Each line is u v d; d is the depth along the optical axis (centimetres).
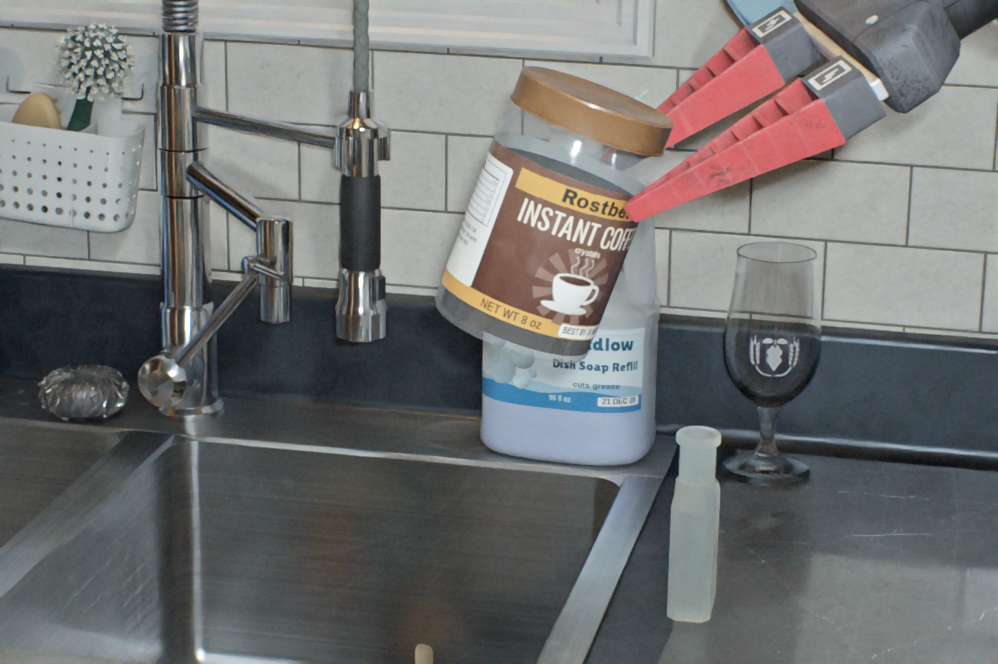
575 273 113.6
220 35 197.9
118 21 197.4
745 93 119.6
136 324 204.4
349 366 201.3
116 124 200.8
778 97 111.9
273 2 194.8
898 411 192.3
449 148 196.6
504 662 193.7
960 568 170.2
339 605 195.5
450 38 191.9
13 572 166.4
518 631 192.7
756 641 157.6
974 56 185.4
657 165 193.2
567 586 190.7
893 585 167.1
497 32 191.3
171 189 192.3
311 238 201.3
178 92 190.0
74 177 196.8
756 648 156.6
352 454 191.6
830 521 178.5
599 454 187.9
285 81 197.9
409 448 192.1
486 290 114.0
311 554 194.7
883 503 182.3
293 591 196.0
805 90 112.2
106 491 181.7
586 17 189.7
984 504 182.5
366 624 195.4
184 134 191.0
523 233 113.0
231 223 202.5
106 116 200.8
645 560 171.3
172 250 193.9
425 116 196.2
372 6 193.2
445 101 195.4
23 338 207.1
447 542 191.9
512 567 191.3
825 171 190.4
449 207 198.0
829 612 162.4
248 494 194.5
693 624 160.1
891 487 185.7
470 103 195.0
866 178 189.9
